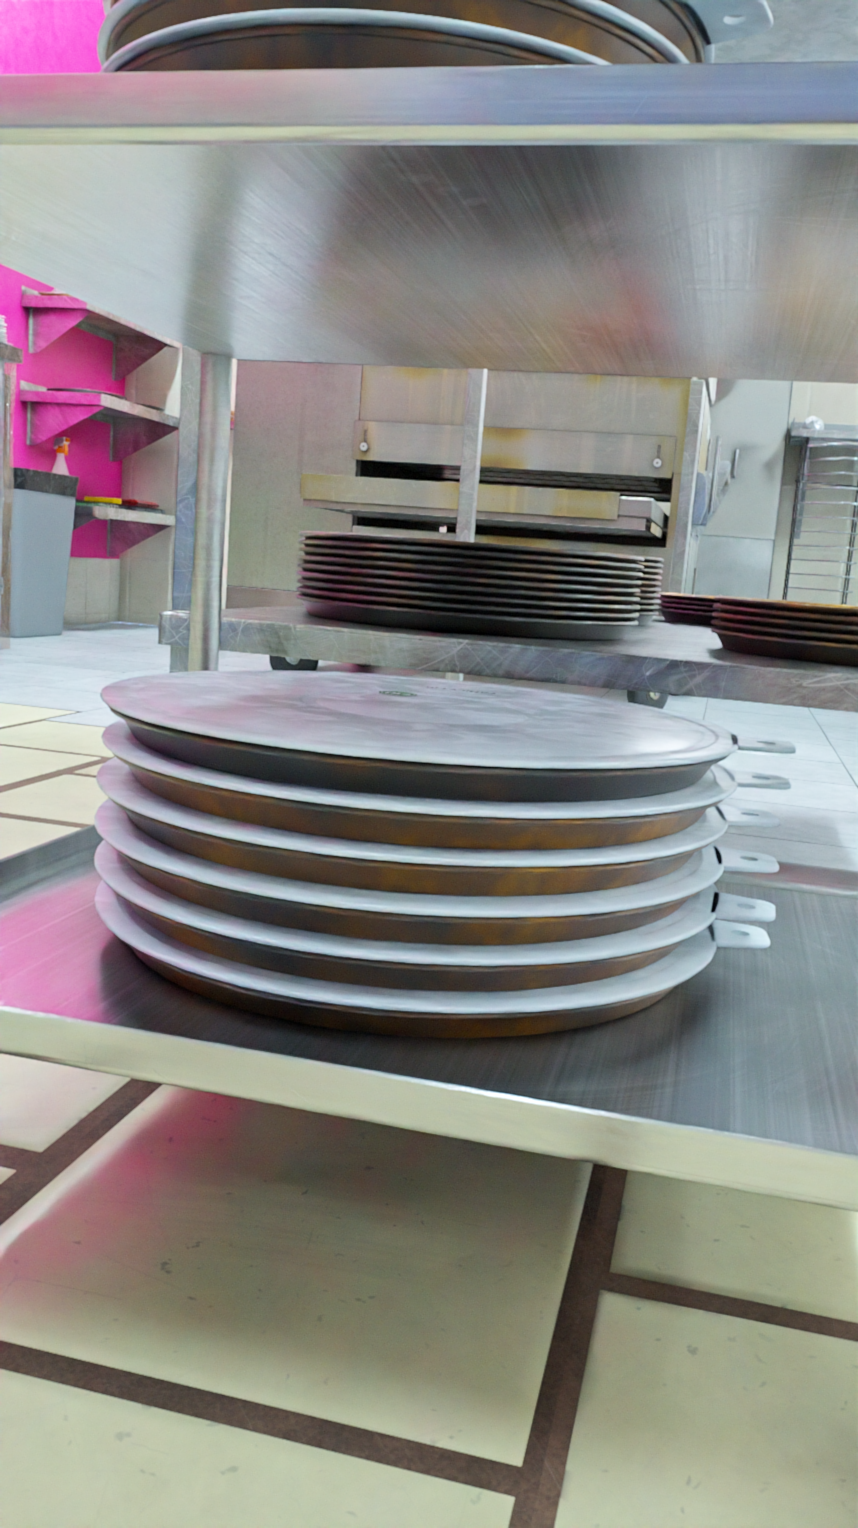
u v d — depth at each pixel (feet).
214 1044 1.655
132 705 2.048
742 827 6.391
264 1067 1.639
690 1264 2.254
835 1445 1.805
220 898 1.924
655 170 1.464
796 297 2.041
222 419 3.160
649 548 10.324
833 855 5.880
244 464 11.065
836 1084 1.846
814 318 2.187
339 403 10.777
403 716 2.187
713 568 15.788
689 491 10.184
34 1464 1.647
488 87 1.391
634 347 2.592
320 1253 2.197
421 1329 2.001
